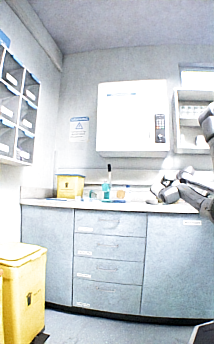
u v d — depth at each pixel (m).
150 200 1.403
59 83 2.190
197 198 0.789
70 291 1.406
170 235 1.266
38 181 1.834
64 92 2.181
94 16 1.618
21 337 0.924
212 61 1.789
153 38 1.859
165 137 1.577
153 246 1.288
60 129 2.156
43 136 1.900
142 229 1.315
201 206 0.732
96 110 2.069
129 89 1.691
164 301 1.234
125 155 1.861
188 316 1.180
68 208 1.455
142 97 1.658
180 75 1.933
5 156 1.155
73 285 1.403
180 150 1.699
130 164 1.937
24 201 1.527
